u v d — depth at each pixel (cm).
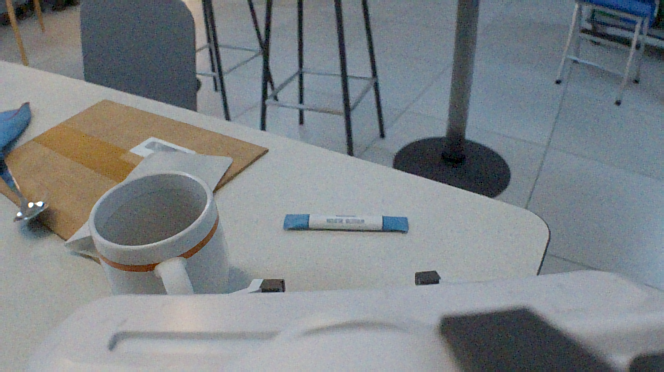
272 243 39.1
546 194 162.8
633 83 244.2
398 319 10.9
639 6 207.6
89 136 55.1
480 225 39.7
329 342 6.7
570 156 182.5
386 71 258.0
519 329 5.8
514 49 285.6
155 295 17.2
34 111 63.8
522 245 37.4
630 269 129.7
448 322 6.6
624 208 153.7
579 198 159.8
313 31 321.7
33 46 354.3
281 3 391.6
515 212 40.8
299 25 178.8
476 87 238.2
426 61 269.1
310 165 48.3
